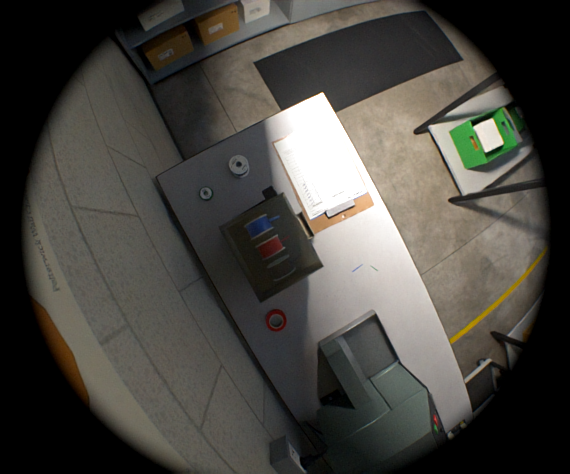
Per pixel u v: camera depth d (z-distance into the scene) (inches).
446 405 30.35
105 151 19.53
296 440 26.57
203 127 60.97
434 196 66.17
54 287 8.62
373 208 29.75
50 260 9.04
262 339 28.30
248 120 62.00
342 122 64.18
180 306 19.42
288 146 28.80
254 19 58.52
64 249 10.36
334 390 28.94
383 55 65.60
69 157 13.81
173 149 51.58
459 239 66.70
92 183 15.45
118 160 21.45
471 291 66.86
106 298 11.74
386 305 29.69
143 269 16.89
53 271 8.96
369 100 65.01
